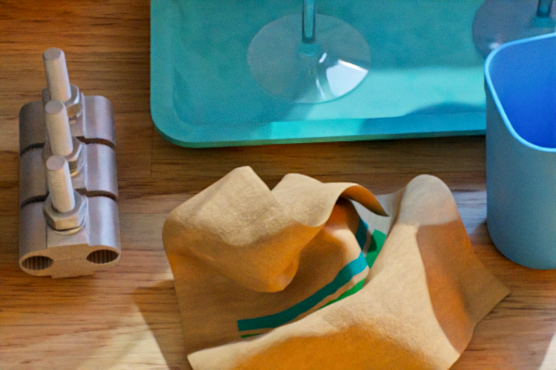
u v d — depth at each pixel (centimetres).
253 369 63.4
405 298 63.2
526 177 63.3
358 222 69.6
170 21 76.5
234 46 78.3
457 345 63.9
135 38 79.3
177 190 72.9
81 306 68.8
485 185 72.9
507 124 62.0
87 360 67.1
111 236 68.0
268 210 63.6
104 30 79.7
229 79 76.8
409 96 75.9
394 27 78.9
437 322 63.7
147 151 74.5
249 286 65.4
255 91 76.3
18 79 77.6
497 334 67.6
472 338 67.5
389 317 62.6
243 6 80.1
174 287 69.4
